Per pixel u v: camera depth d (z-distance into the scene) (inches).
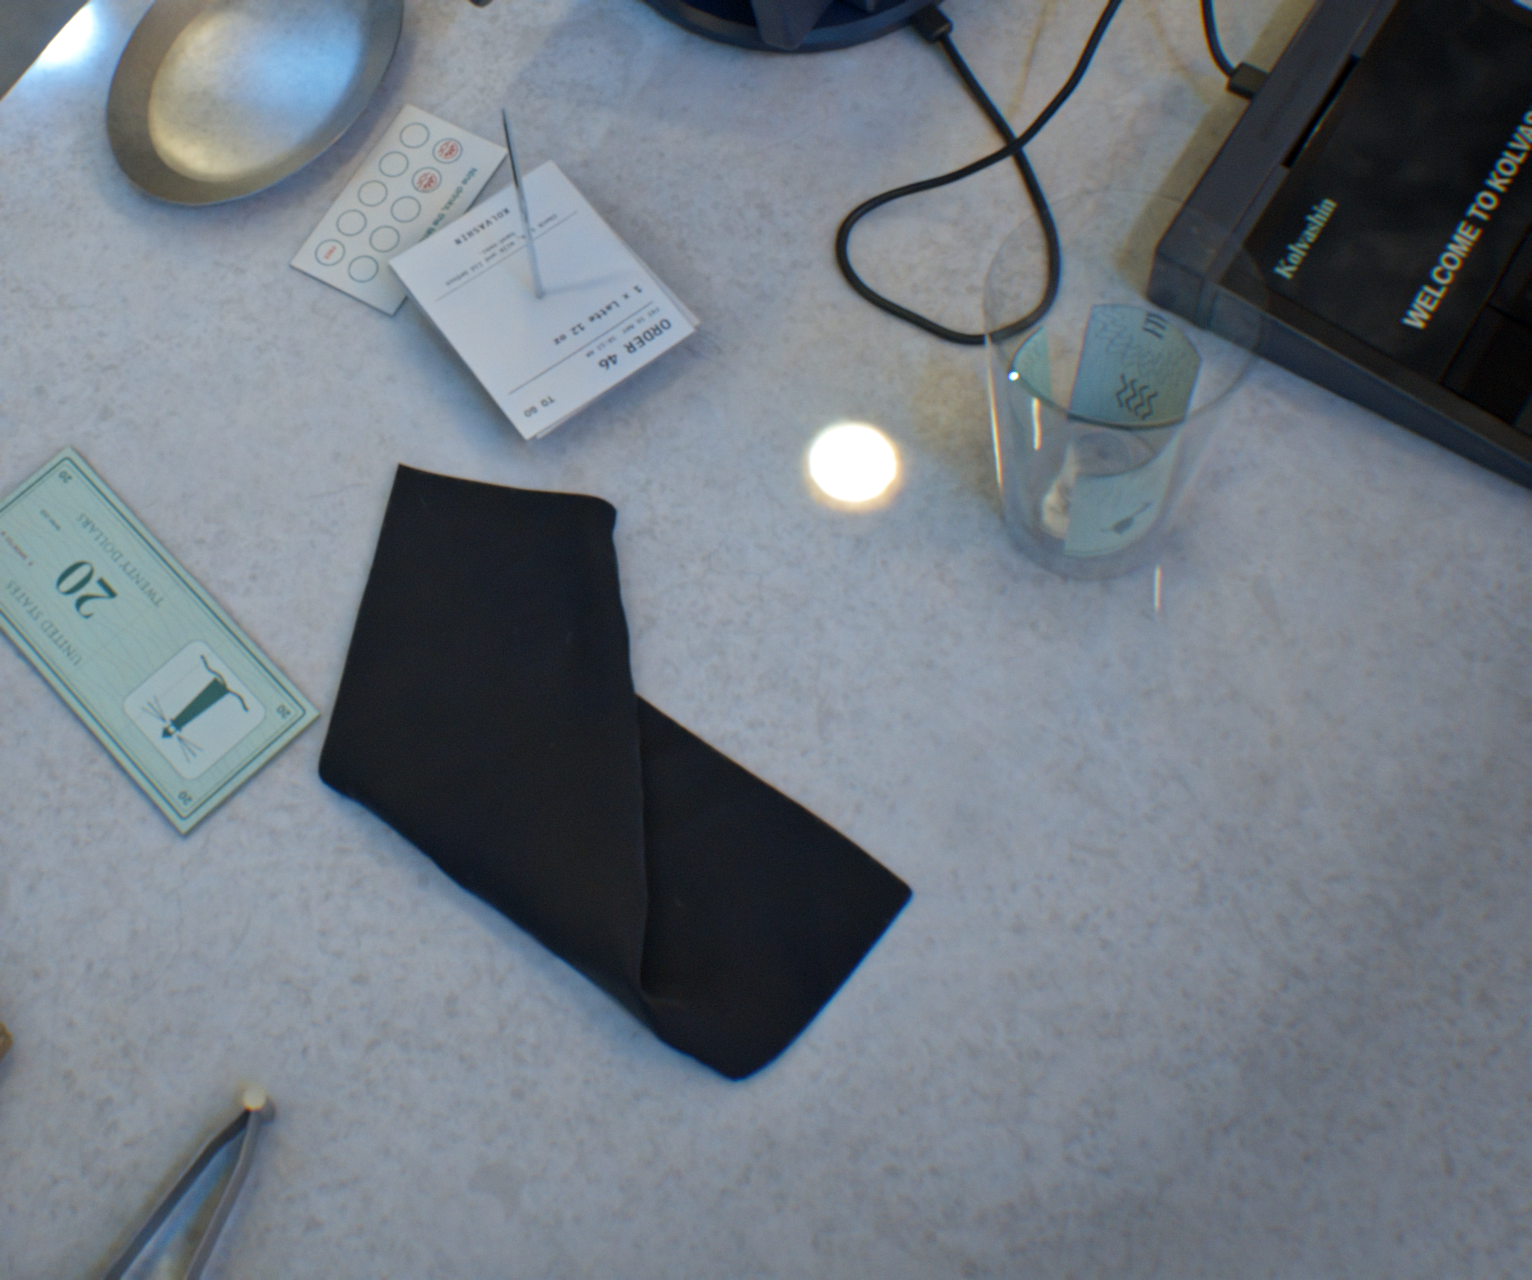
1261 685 36.14
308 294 41.54
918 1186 33.44
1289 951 34.27
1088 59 38.77
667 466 39.12
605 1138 34.29
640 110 42.43
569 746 36.65
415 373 40.54
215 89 43.70
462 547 38.81
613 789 35.91
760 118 42.02
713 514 38.62
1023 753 36.13
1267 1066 33.58
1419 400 36.93
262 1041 35.58
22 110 44.19
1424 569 36.65
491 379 39.27
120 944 36.56
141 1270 34.27
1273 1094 33.40
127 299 41.97
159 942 36.49
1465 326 37.36
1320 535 37.12
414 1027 35.39
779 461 38.90
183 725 37.96
